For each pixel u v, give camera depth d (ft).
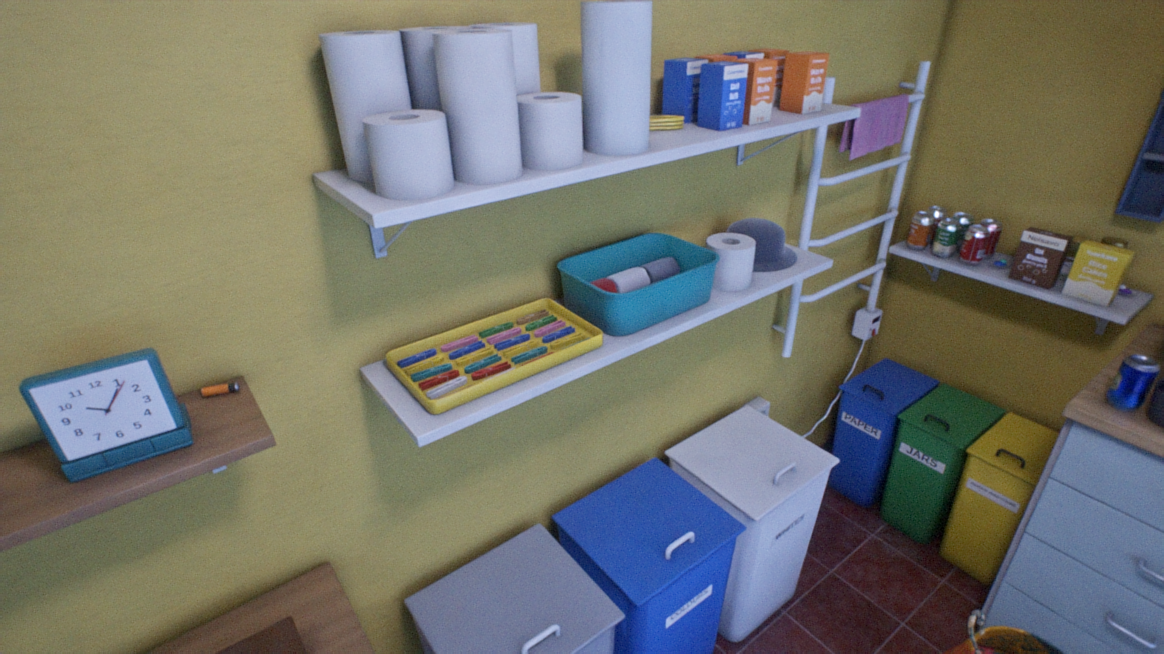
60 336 2.785
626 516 5.218
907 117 6.583
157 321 2.999
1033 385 6.769
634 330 4.024
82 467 2.614
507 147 2.914
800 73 4.212
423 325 3.915
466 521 4.814
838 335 7.525
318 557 4.093
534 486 5.148
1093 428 4.613
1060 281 5.972
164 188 2.814
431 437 3.209
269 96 2.930
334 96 2.868
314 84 3.027
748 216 5.543
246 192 3.024
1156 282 5.654
